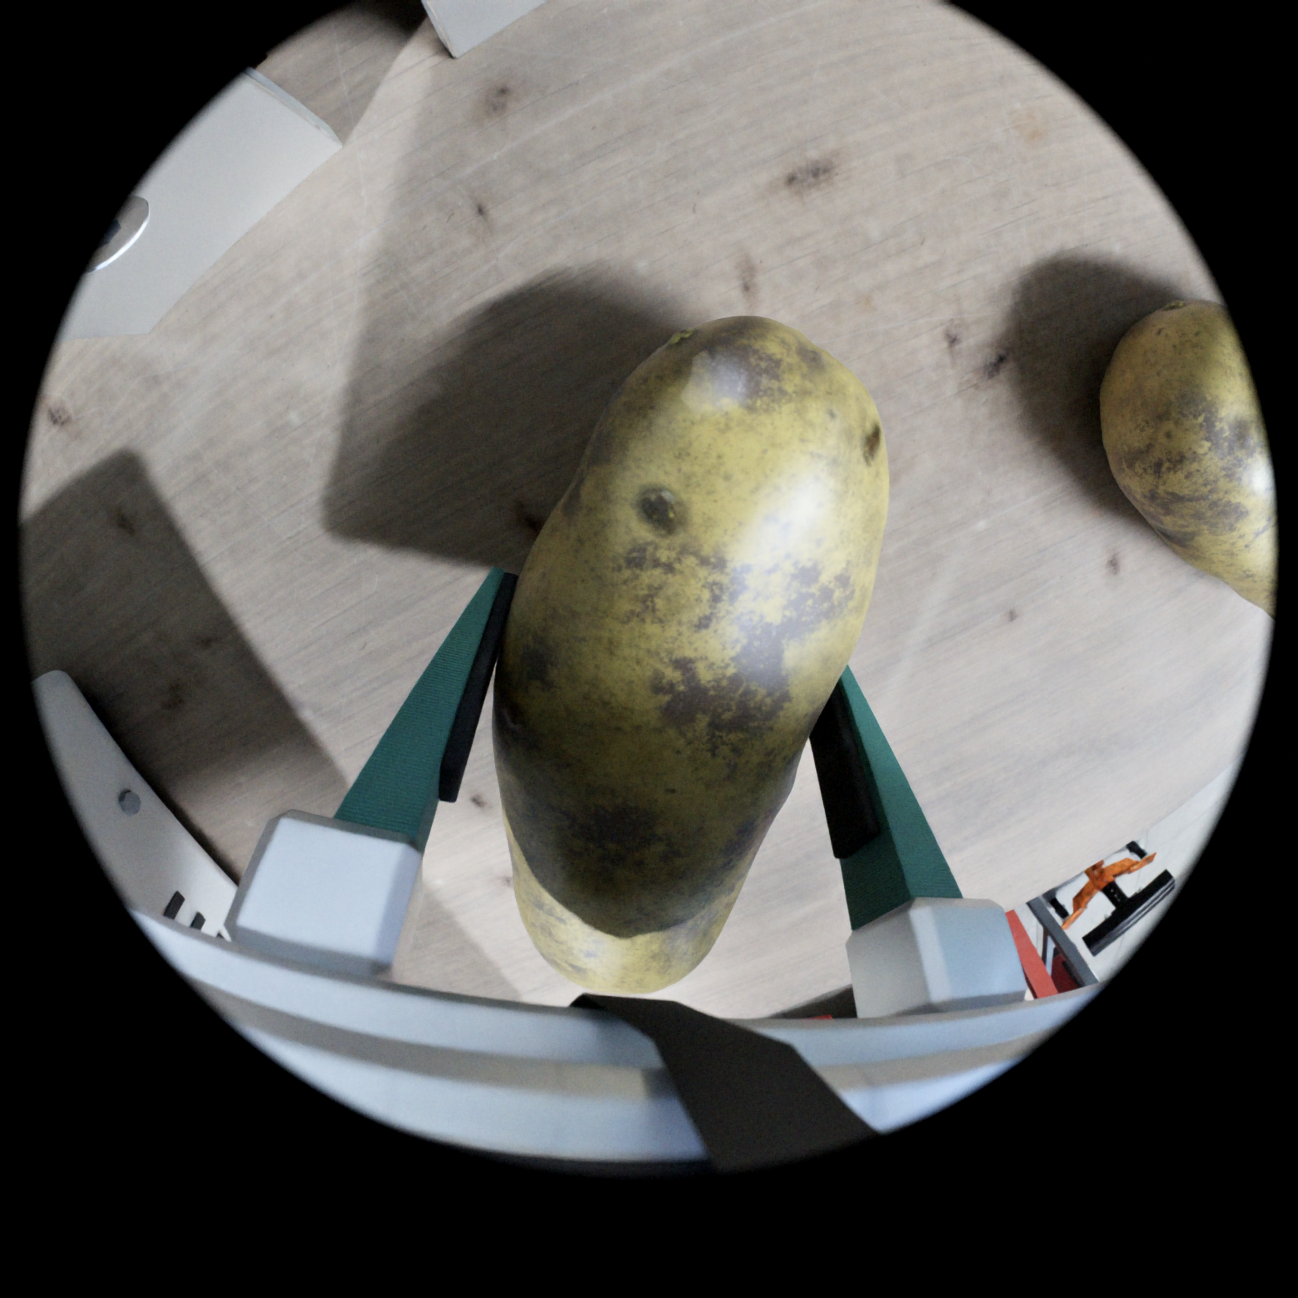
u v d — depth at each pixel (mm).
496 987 125
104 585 81
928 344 81
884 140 70
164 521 78
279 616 86
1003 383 84
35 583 79
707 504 52
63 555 78
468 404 78
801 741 68
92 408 71
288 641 88
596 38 63
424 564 85
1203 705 119
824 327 79
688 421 52
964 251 77
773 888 120
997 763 114
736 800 64
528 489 83
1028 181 73
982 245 76
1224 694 119
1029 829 125
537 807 64
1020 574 97
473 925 116
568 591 58
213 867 94
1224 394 61
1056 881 135
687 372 53
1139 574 101
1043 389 85
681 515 53
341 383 75
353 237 68
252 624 86
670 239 73
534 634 62
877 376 82
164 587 82
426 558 85
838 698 77
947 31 65
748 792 65
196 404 73
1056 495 93
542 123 66
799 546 55
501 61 63
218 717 91
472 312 74
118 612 83
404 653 90
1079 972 1025
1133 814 130
